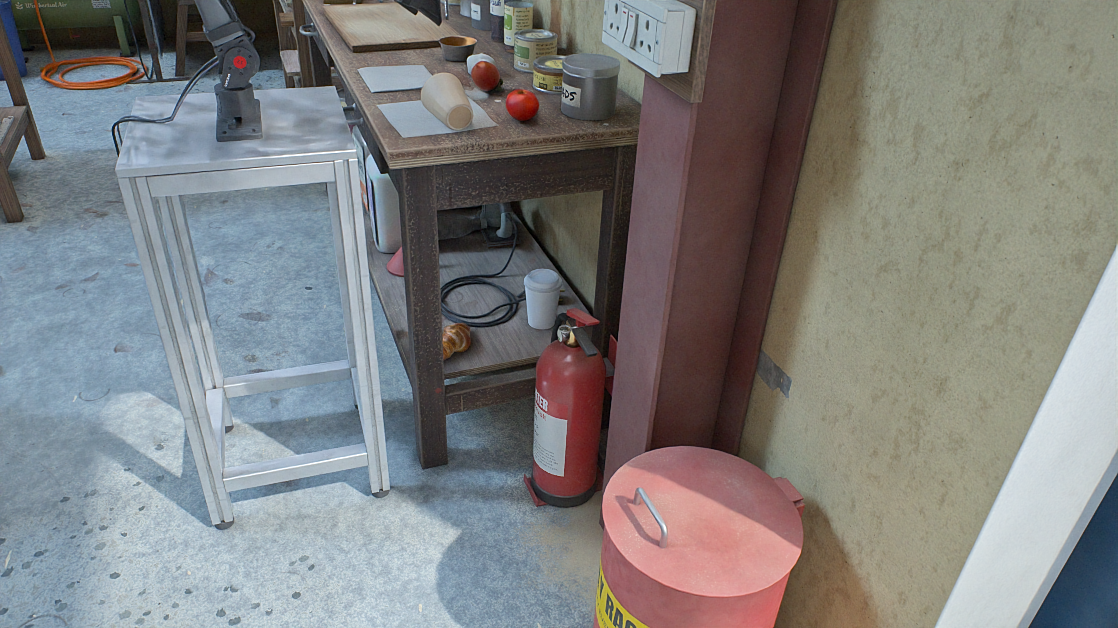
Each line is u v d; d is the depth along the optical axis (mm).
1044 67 845
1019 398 941
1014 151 894
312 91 1614
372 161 2223
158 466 1866
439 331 1700
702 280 1391
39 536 1683
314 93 1605
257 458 1902
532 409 2095
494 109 1630
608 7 1154
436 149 1451
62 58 4431
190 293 1755
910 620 1182
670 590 1164
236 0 4862
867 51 1076
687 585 1150
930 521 1110
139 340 2275
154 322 2352
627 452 1544
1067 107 828
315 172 1368
